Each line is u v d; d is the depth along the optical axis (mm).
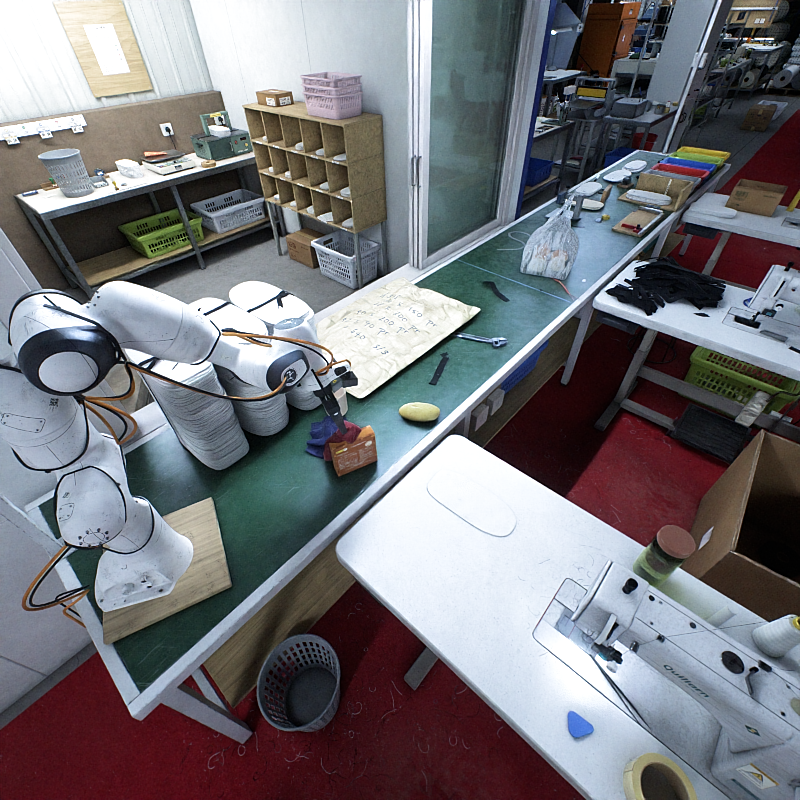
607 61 7759
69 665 1593
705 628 733
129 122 3505
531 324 1811
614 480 2134
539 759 1367
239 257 4085
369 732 1427
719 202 2802
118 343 651
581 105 4796
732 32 11503
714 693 680
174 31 3564
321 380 1020
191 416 1123
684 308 1891
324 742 1410
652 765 770
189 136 3876
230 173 4297
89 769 1374
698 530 1800
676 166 3100
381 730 1430
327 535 1122
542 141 6965
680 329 1776
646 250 3512
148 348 706
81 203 3031
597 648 841
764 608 1370
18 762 1391
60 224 3470
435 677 1537
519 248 2347
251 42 3311
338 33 2750
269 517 1166
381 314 1760
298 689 1517
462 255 2305
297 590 1586
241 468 1290
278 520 1158
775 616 1360
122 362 683
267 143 3283
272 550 1096
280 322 957
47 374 580
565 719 836
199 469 1291
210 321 819
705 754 793
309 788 1329
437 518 1162
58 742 1427
